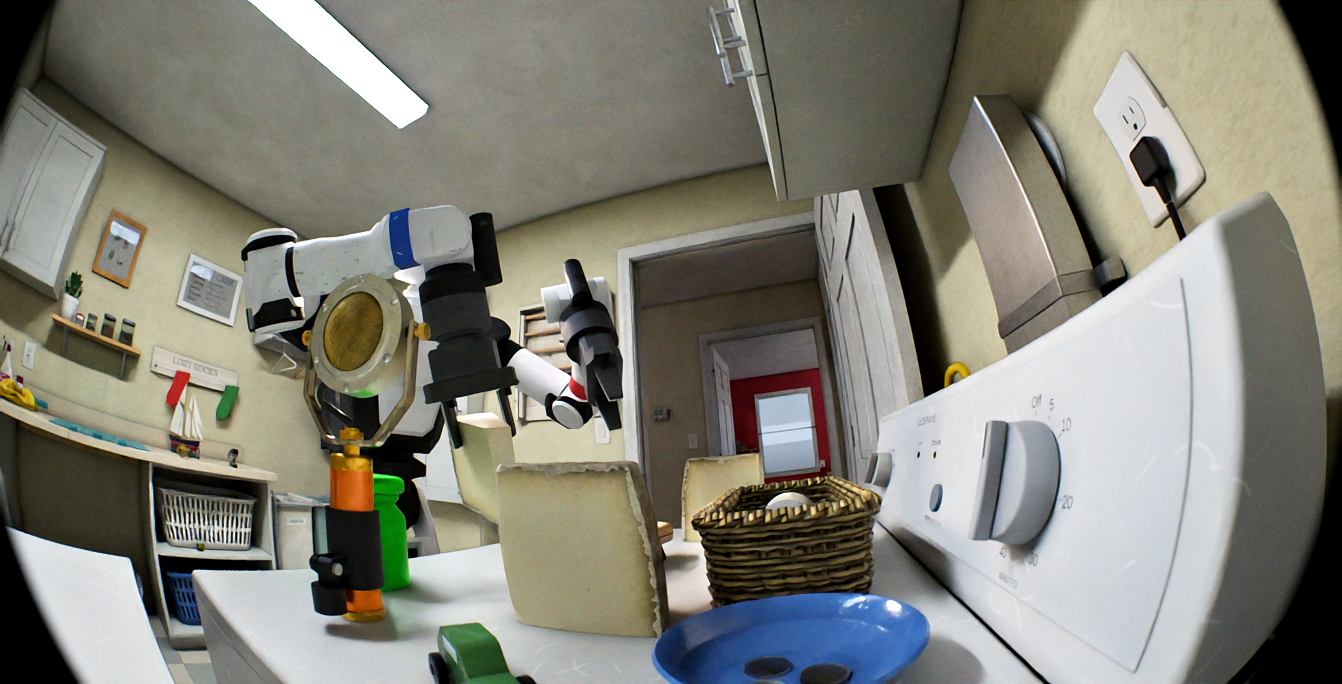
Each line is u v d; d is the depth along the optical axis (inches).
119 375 34.19
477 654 5.65
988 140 13.90
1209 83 3.01
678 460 138.32
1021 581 5.14
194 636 24.97
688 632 7.50
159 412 43.14
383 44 45.98
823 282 126.10
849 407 66.65
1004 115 13.16
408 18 43.22
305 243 15.96
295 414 80.05
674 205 86.91
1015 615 4.89
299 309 16.94
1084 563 3.52
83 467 20.16
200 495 39.33
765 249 120.46
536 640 8.83
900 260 41.13
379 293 11.04
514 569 10.48
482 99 61.19
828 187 31.68
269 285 14.77
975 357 25.09
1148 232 7.59
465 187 82.83
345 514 8.68
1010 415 7.70
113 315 33.83
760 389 303.94
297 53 41.23
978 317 23.93
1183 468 2.08
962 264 25.38
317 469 82.62
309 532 62.52
